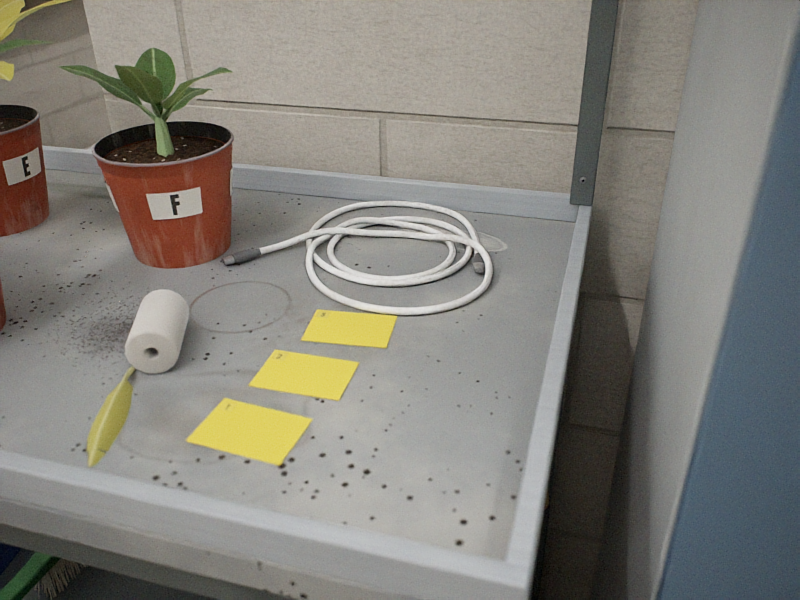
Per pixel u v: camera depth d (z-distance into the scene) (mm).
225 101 924
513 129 836
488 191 851
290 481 491
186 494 441
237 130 939
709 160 483
